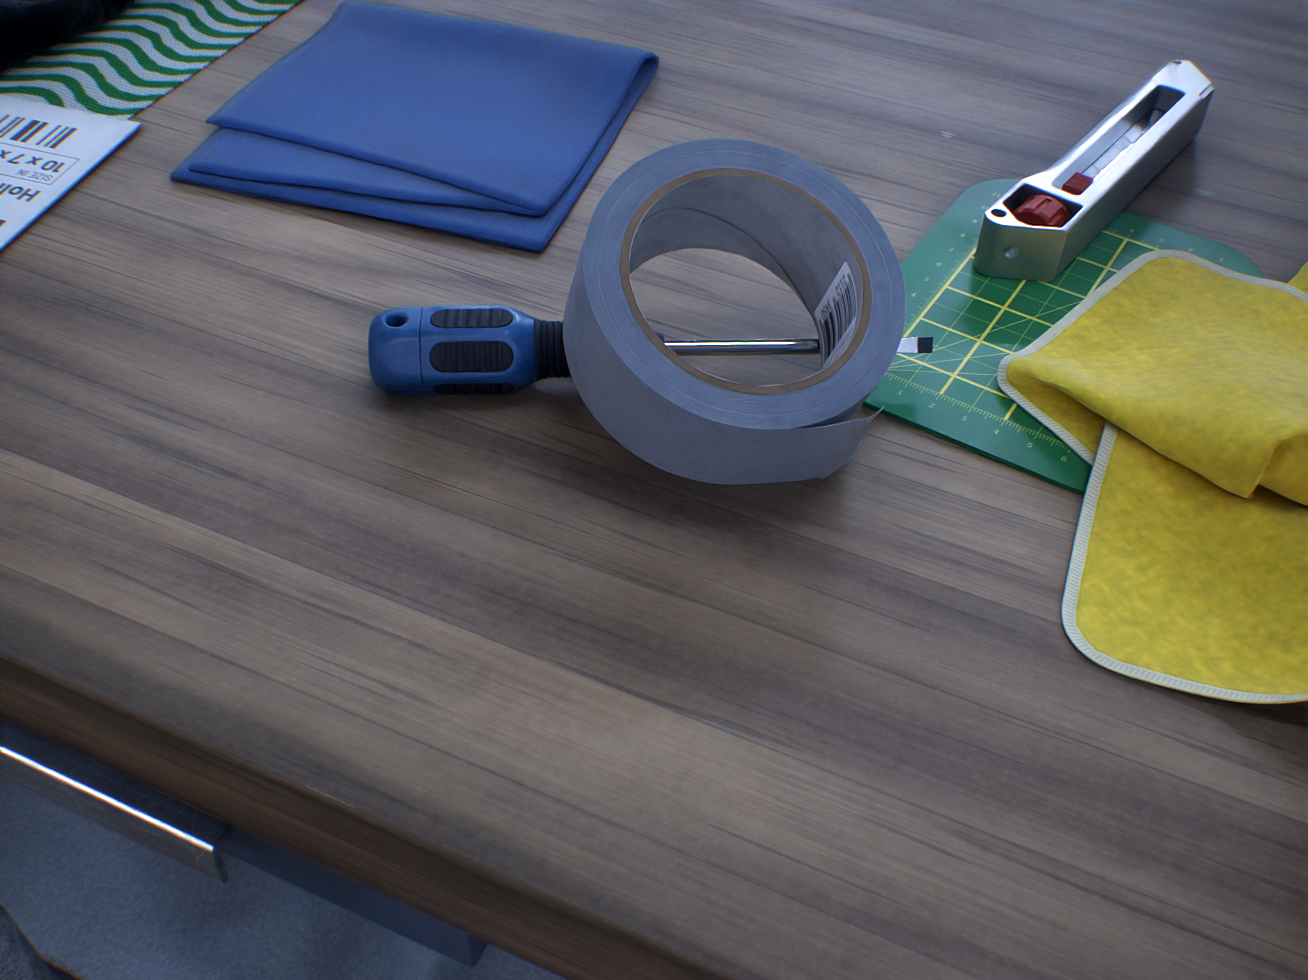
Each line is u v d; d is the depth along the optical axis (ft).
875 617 1.435
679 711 1.342
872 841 1.246
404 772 1.282
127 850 3.700
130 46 2.257
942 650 1.406
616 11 2.406
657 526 1.519
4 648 1.372
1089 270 1.880
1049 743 1.329
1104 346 1.748
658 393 1.418
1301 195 2.047
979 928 1.188
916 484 1.579
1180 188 2.050
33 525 1.491
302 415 1.631
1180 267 1.884
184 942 3.519
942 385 1.696
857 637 1.415
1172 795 1.291
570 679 1.365
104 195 1.949
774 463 1.516
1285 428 1.475
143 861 3.679
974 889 1.215
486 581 1.454
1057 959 1.170
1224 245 1.946
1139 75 2.298
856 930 1.183
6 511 1.504
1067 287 1.850
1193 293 1.842
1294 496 1.517
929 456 1.614
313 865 1.783
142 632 1.391
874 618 1.434
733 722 1.335
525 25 2.358
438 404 1.652
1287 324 1.772
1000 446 1.619
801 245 1.615
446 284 1.824
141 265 1.833
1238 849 1.252
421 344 1.597
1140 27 2.425
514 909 1.237
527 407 1.653
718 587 1.458
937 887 1.215
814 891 1.209
